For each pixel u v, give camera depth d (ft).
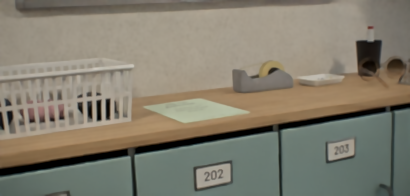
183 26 4.075
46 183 2.553
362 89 3.850
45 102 2.801
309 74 4.689
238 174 3.052
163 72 4.051
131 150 2.787
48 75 2.760
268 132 3.134
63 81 2.825
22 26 3.539
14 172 3.618
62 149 2.553
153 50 3.989
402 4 5.088
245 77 3.926
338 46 4.797
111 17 3.809
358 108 3.388
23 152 2.472
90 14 3.737
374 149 3.519
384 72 4.775
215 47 4.226
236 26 4.287
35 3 3.499
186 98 3.822
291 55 4.573
